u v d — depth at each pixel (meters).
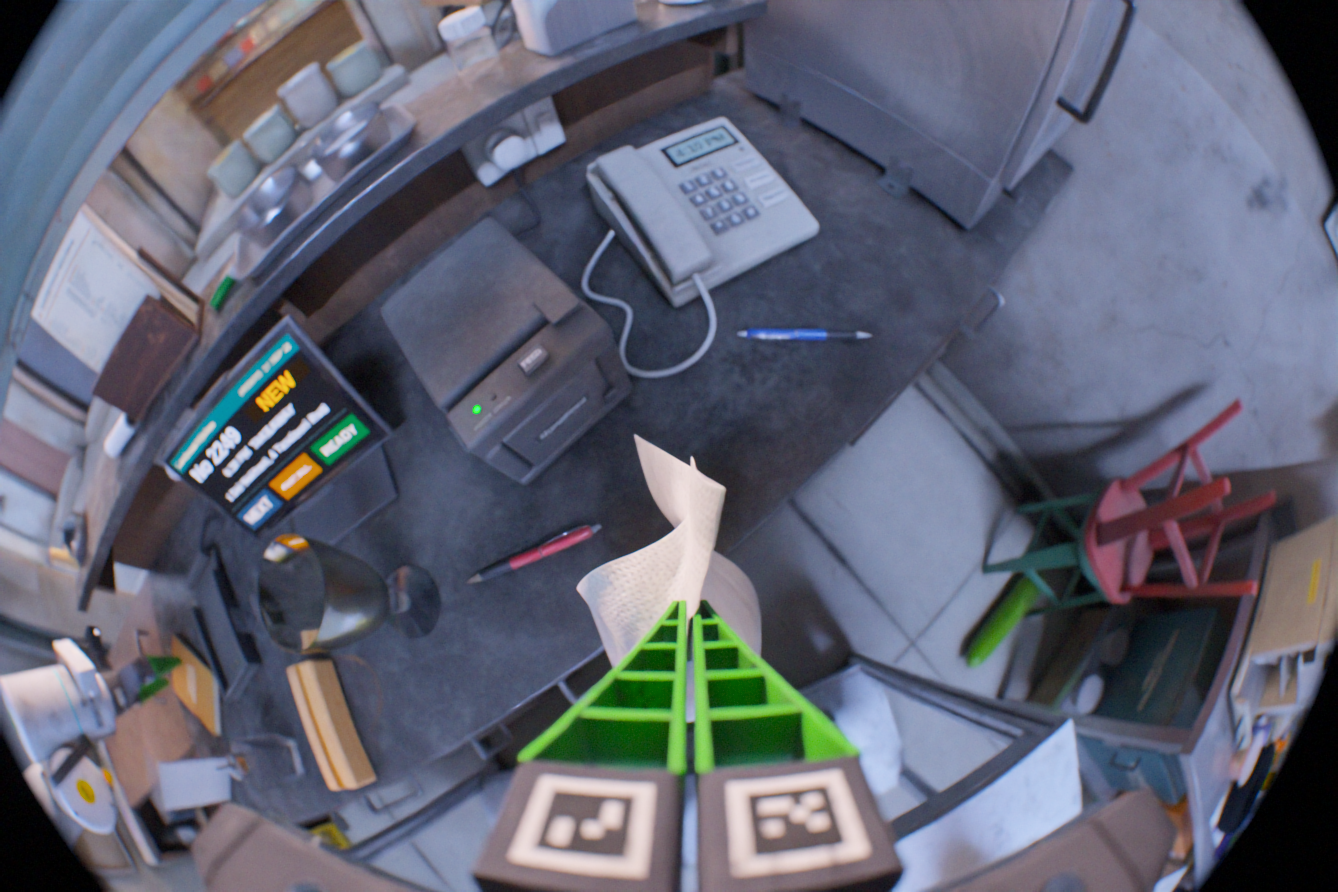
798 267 0.471
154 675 0.248
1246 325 0.253
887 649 1.075
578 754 0.065
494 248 0.369
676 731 0.061
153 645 0.386
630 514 0.398
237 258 0.314
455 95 0.373
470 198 0.536
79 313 0.172
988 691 0.955
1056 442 0.955
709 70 0.593
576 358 0.327
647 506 0.399
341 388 0.359
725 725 0.065
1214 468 0.423
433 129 0.349
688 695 0.174
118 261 0.193
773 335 0.433
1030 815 0.230
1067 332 0.756
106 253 0.175
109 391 0.231
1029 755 0.266
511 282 0.351
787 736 0.064
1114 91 0.317
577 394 0.364
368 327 0.526
